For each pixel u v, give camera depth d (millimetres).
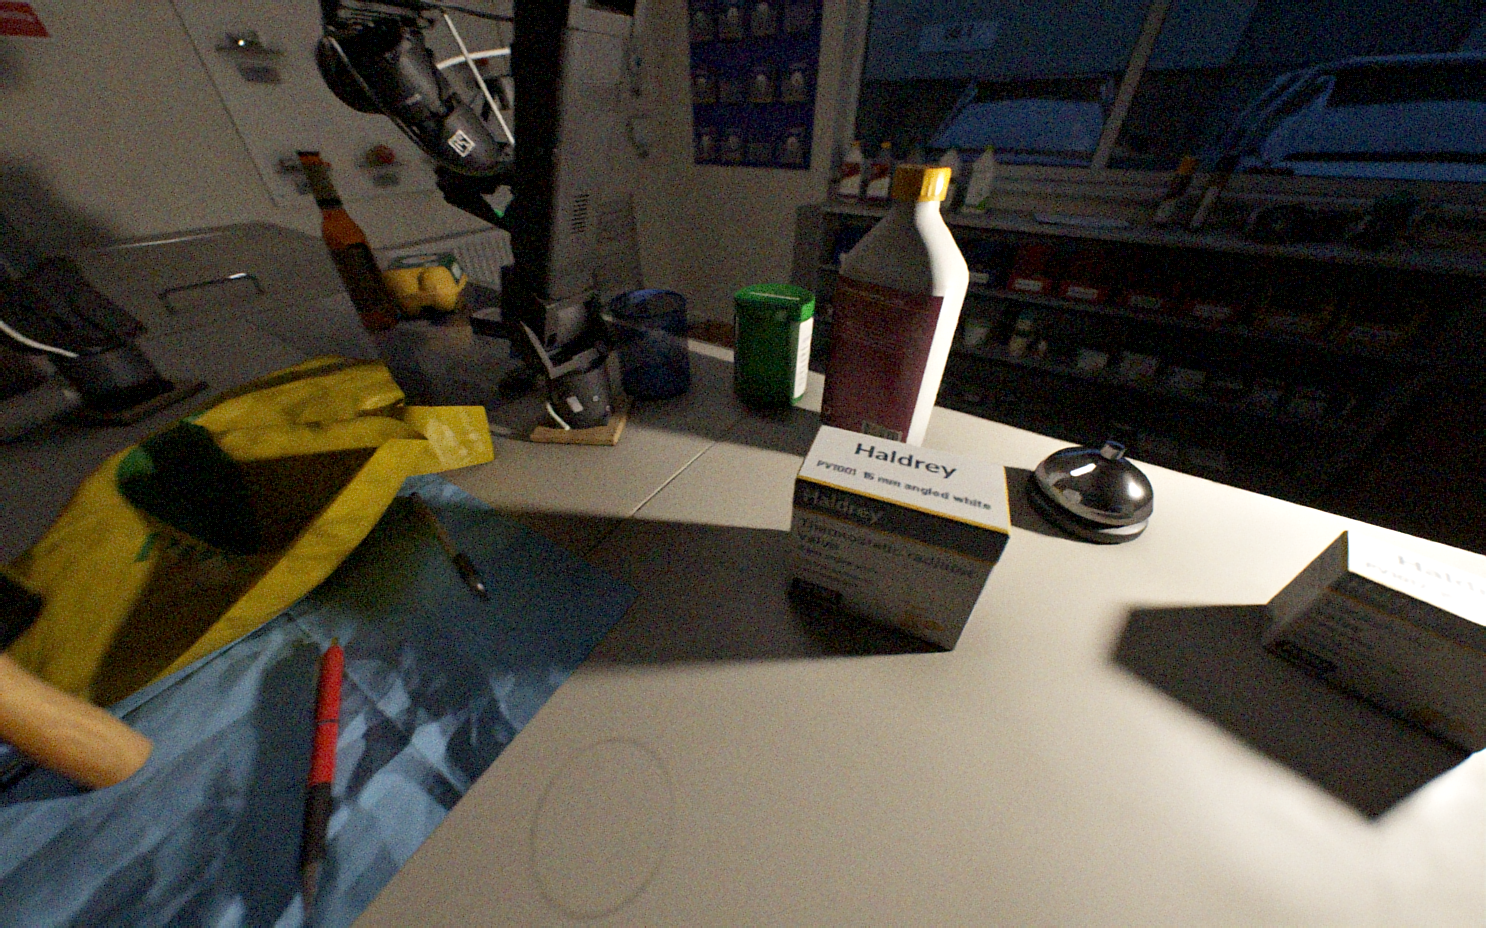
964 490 248
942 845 205
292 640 287
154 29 1191
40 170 1120
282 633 290
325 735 234
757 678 266
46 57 1083
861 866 200
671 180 2816
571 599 310
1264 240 1465
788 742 239
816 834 209
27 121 1087
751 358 483
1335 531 357
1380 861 200
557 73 272
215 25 1258
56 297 431
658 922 186
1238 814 214
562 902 191
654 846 206
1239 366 1788
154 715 251
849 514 255
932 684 263
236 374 584
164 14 1197
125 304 805
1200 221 1531
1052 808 216
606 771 229
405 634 289
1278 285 1579
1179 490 397
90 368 474
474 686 263
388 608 305
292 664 274
